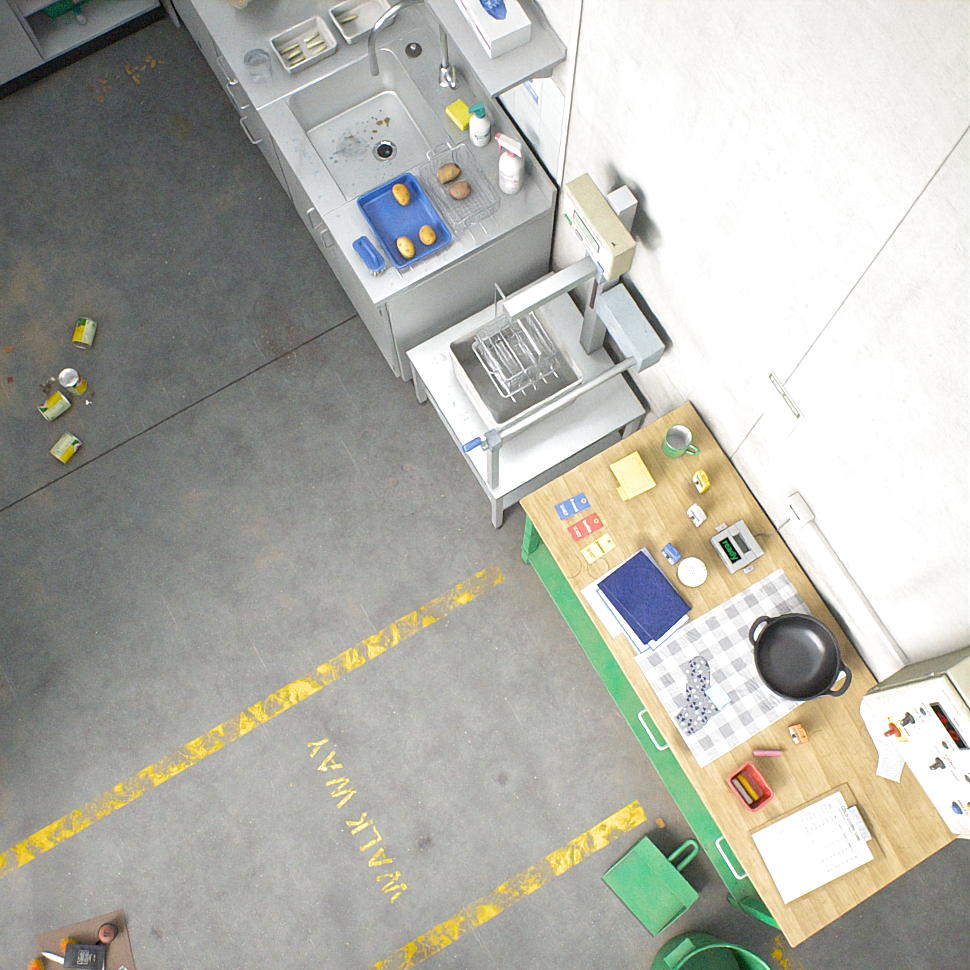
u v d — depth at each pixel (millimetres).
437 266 3578
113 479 4336
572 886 3927
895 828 3130
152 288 4549
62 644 4168
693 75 2393
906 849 3115
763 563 3334
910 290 2065
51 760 4057
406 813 3998
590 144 3138
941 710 2526
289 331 4493
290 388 4428
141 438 4379
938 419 2209
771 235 2448
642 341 3332
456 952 3873
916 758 2839
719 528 3360
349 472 4335
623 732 4066
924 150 1817
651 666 3256
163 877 3947
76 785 4033
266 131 4017
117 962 3871
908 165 1877
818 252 2300
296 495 4312
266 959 3872
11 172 4698
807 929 3062
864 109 1907
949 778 2703
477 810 3998
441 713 4090
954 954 3854
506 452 3829
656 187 2878
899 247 2026
